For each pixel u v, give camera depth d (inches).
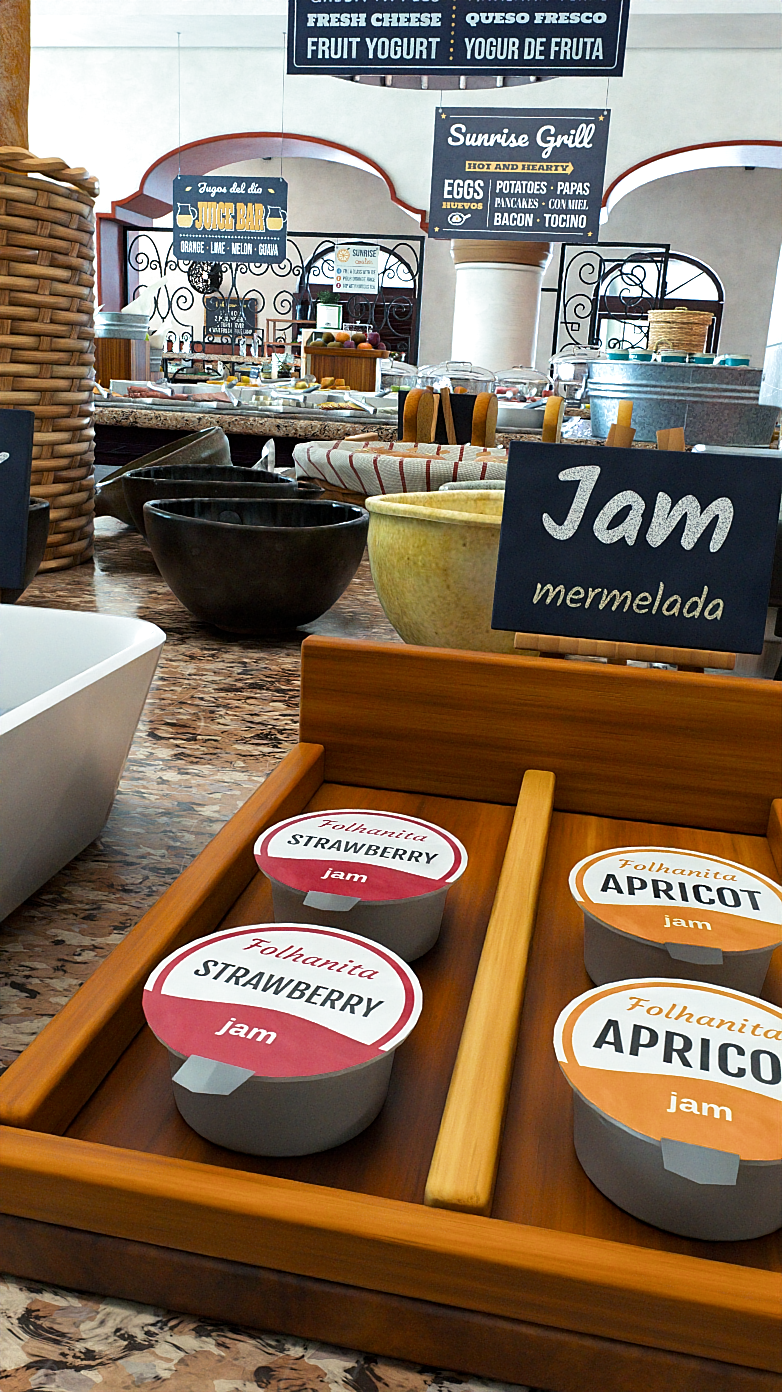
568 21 134.61
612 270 466.68
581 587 15.29
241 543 21.63
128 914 11.56
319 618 25.64
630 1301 6.03
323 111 358.78
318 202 478.98
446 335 483.67
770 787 13.06
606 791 13.47
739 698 12.84
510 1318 6.29
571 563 15.29
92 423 30.86
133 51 365.35
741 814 13.22
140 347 162.67
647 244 365.90
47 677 13.66
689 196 449.64
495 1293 6.20
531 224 252.99
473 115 249.12
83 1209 6.64
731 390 110.07
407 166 358.31
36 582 27.90
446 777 13.84
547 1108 8.11
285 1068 7.04
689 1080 7.15
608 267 463.06
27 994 10.02
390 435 116.69
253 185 354.27
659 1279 6.02
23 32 30.67
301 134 362.06
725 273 454.84
